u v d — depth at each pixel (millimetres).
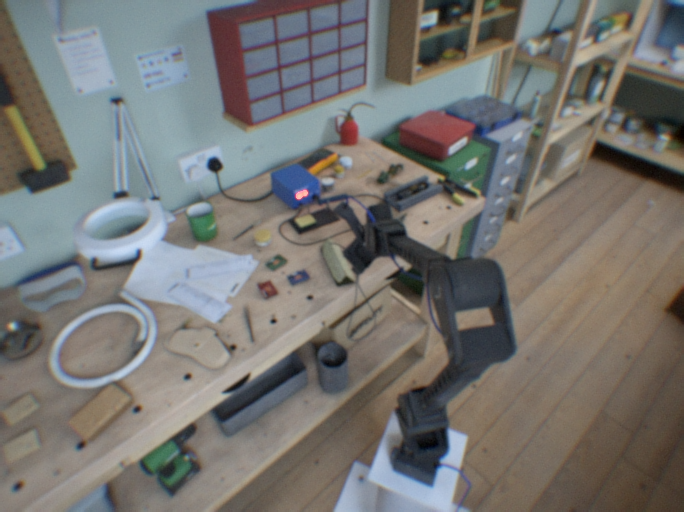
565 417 1873
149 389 972
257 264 1269
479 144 2009
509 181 2334
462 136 1905
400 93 1996
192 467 1434
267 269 1256
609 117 3394
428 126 1943
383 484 914
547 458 1743
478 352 552
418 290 2384
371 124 1967
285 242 1343
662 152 3140
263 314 1133
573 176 3294
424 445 901
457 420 1864
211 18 1223
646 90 3411
